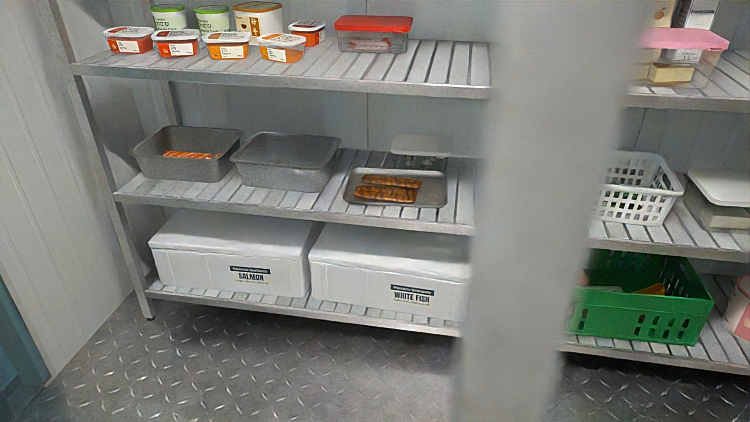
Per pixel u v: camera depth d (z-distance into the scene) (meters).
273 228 1.861
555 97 0.130
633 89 0.126
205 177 1.684
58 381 1.713
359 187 1.636
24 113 1.512
